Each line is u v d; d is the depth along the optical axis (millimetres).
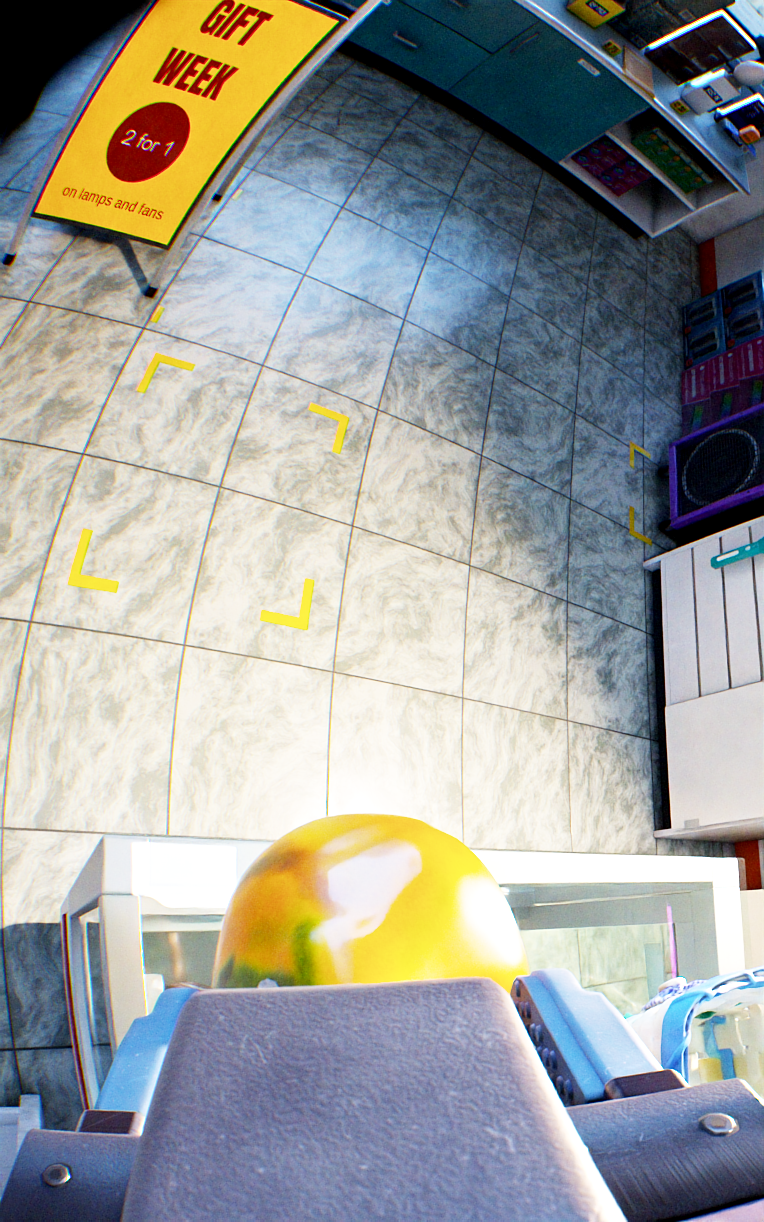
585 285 1891
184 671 902
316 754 1150
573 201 1820
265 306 916
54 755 676
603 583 1924
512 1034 52
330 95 796
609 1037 106
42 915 644
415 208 1219
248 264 836
